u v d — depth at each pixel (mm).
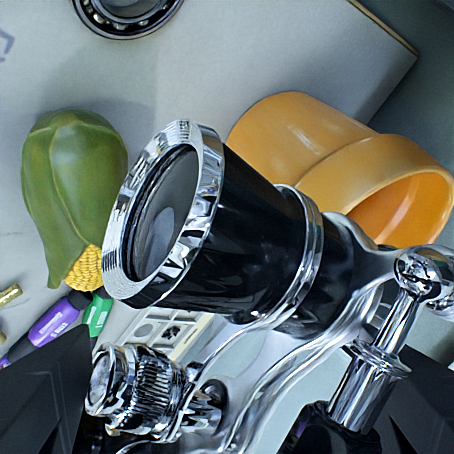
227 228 86
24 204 373
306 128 378
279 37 387
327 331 104
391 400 93
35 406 81
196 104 391
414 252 82
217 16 350
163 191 98
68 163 301
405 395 87
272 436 551
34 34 297
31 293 434
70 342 98
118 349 110
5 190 357
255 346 579
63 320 446
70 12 300
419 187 412
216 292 91
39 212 327
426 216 418
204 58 368
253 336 582
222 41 365
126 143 383
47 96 328
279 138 383
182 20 339
